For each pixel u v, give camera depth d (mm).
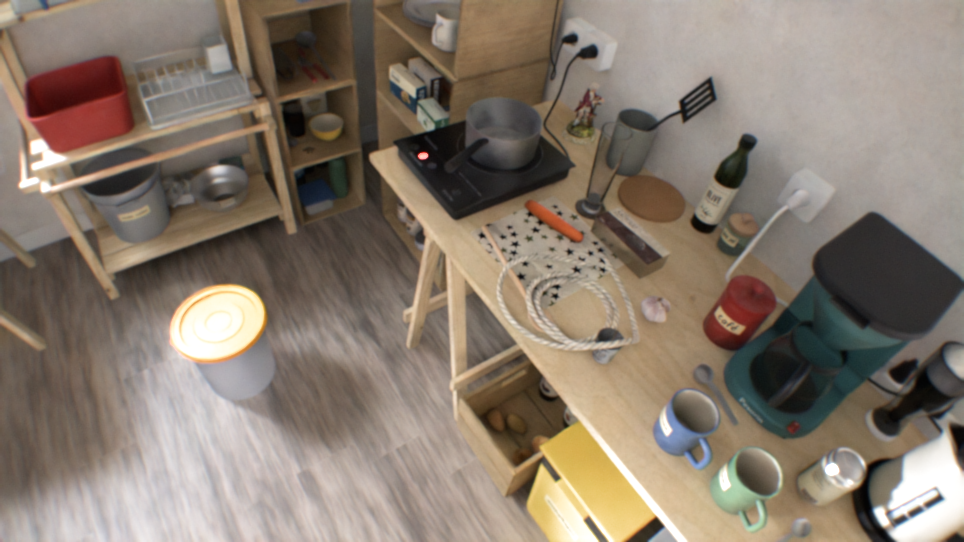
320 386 1741
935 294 712
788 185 1058
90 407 1588
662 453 864
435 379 1803
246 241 2127
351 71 1870
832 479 754
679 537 783
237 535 1406
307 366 1785
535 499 1445
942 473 682
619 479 1215
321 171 2449
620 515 1159
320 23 1955
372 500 1518
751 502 750
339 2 1665
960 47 739
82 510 1381
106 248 1849
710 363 995
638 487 831
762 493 788
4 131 1644
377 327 1919
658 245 1123
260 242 2132
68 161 1460
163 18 1740
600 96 1378
